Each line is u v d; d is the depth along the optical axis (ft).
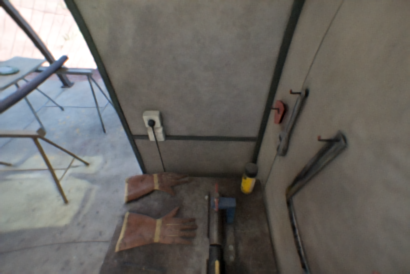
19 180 7.559
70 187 7.223
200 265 3.021
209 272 2.746
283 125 2.768
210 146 4.182
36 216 6.654
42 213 6.694
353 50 1.510
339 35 1.672
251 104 3.359
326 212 1.760
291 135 2.486
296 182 2.266
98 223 6.338
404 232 1.212
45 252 5.993
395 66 1.234
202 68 2.956
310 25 2.135
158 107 3.527
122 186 7.141
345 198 1.532
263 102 3.317
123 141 8.573
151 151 4.423
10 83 6.979
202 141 4.087
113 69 3.066
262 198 3.659
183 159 4.561
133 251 3.182
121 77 3.153
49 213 6.670
